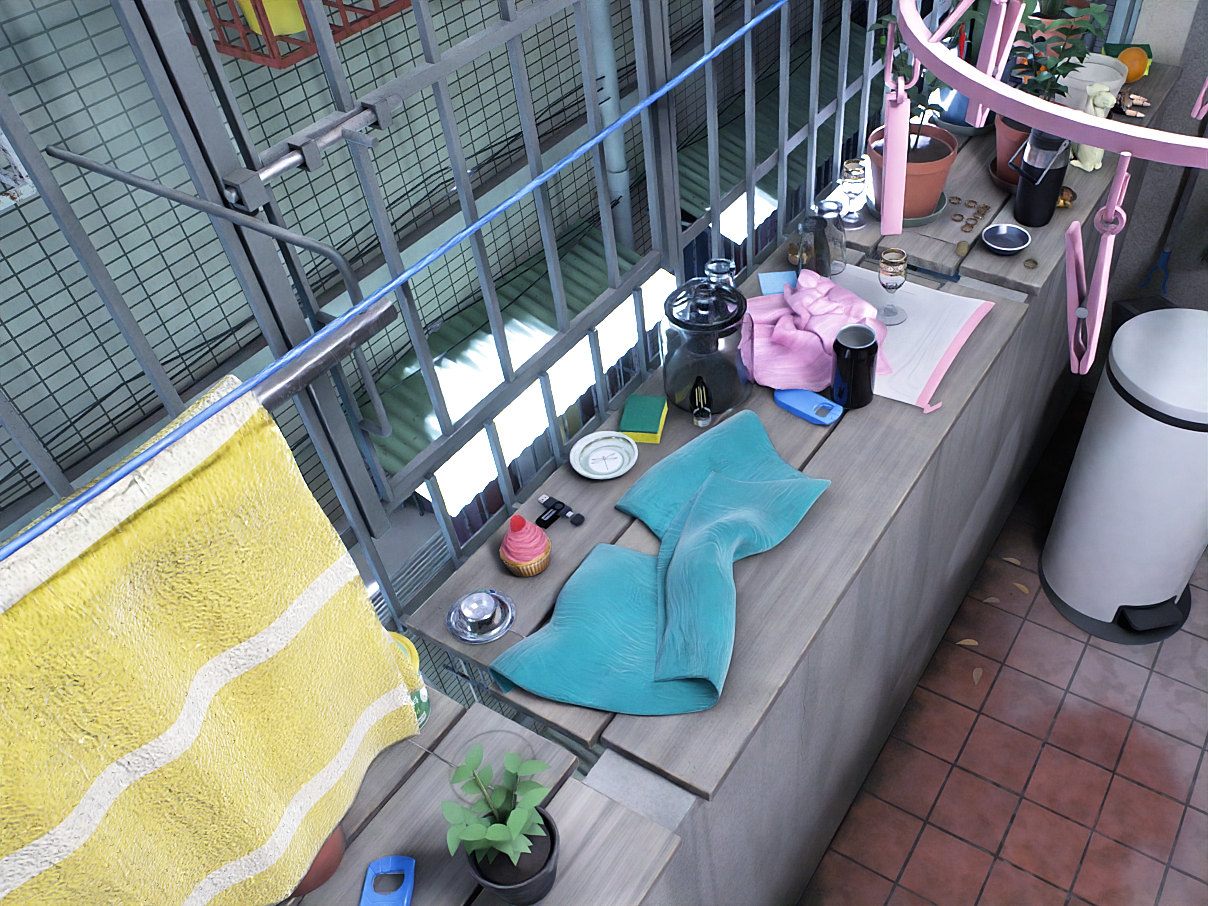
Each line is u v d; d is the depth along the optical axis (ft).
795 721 4.481
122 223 9.554
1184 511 6.839
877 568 4.790
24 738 1.683
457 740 3.651
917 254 5.737
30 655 1.637
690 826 3.631
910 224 5.905
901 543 5.070
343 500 3.593
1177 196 8.131
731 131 18.105
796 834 5.544
